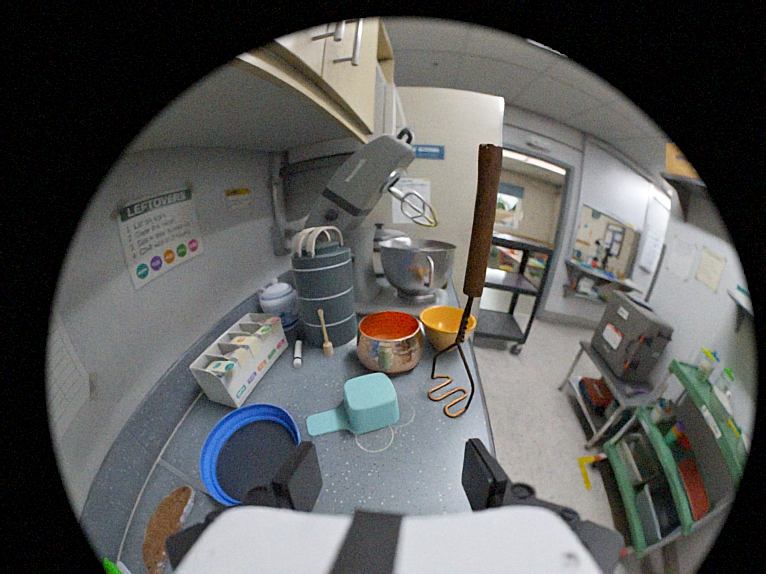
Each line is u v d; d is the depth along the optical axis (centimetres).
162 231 21.4
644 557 52.1
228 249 42.5
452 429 35.4
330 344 48.3
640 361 93.3
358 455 31.6
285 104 17.3
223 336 39.4
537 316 270.3
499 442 133.9
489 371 186.7
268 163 43.6
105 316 14.0
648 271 180.8
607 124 57.5
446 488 27.9
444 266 53.1
